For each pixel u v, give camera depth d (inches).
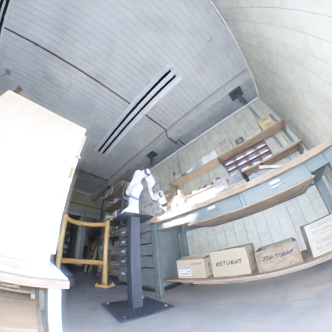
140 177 65.74
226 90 93.13
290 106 42.84
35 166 17.07
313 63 17.78
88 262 69.02
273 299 22.14
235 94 89.71
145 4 49.49
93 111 105.22
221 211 42.70
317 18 8.52
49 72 70.22
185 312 28.77
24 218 13.05
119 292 51.66
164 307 33.01
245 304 25.34
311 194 40.36
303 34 14.46
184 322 23.07
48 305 8.03
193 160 96.07
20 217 12.67
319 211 35.83
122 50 70.87
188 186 90.61
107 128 122.34
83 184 204.25
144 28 61.38
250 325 15.51
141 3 48.75
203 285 54.33
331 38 8.97
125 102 103.17
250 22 27.59
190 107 113.19
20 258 10.33
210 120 126.56
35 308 11.33
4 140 13.95
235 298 31.27
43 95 82.71
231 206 40.93
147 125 125.26
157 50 73.72
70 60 68.34
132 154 157.35
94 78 82.93
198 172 82.48
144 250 65.78
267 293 26.91
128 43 67.80
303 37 15.10
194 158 96.09
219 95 96.75
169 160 115.49
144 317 27.09
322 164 25.01
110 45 66.85
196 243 70.53
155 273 50.21
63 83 80.12
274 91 49.04
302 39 15.79
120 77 85.89
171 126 128.25
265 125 58.18
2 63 49.45
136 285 37.87
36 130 19.08
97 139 131.82
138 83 91.60
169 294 47.52
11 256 9.56
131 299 34.58
